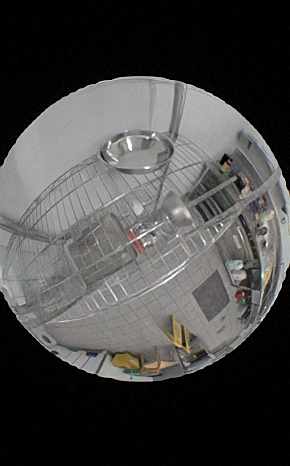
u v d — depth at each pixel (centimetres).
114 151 26.2
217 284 132.0
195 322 117.8
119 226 60.4
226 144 59.8
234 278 121.4
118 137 24.2
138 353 99.7
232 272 125.6
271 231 59.4
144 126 29.3
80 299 46.4
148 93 11.8
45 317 16.1
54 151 19.7
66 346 79.8
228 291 127.7
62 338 93.5
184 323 119.1
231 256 113.6
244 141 42.2
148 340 111.6
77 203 50.8
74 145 23.2
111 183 53.7
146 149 28.2
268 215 48.3
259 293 50.5
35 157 15.1
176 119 25.9
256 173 56.2
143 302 131.9
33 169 18.1
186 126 34.1
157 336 114.0
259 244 58.4
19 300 13.7
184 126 34.0
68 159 26.7
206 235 153.3
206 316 118.6
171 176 81.5
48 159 20.4
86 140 24.4
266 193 52.8
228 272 129.3
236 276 115.3
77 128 17.8
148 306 130.2
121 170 20.4
